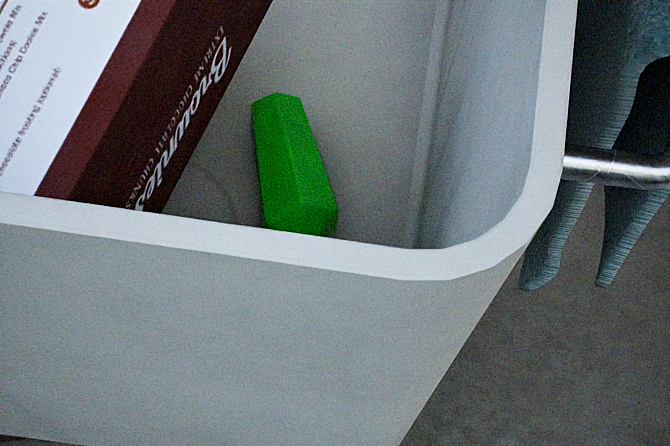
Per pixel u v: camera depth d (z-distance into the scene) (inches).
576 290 47.11
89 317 13.94
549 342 46.22
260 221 24.45
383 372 14.44
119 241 11.09
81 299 13.23
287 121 23.98
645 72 21.04
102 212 11.09
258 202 24.62
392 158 25.07
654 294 47.08
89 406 19.40
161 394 17.63
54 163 15.84
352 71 25.93
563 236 20.88
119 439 22.17
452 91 21.90
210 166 24.95
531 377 45.64
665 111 18.86
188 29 17.20
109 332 14.49
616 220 21.44
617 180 14.72
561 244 21.21
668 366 45.89
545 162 11.35
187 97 18.37
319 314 12.38
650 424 44.97
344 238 24.31
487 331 46.37
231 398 17.15
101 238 11.08
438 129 23.76
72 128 15.94
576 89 21.16
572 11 12.05
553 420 44.98
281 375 15.30
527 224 11.09
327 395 16.00
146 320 13.68
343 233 24.36
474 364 45.82
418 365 14.34
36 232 11.20
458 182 17.97
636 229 19.84
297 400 16.60
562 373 45.72
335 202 23.32
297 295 11.86
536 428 44.84
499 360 45.90
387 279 10.95
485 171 14.82
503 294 47.00
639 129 20.71
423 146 25.12
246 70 25.91
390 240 24.30
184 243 10.98
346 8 26.58
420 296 11.39
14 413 21.07
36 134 15.95
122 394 18.06
